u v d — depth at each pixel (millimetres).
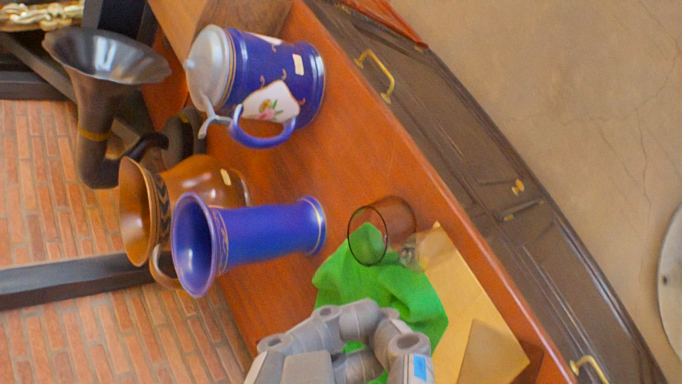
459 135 990
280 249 637
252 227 589
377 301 646
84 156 739
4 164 806
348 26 976
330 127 699
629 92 1114
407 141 614
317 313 213
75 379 670
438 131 873
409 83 993
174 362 845
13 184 800
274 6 718
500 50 1403
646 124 1082
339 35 867
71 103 1082
